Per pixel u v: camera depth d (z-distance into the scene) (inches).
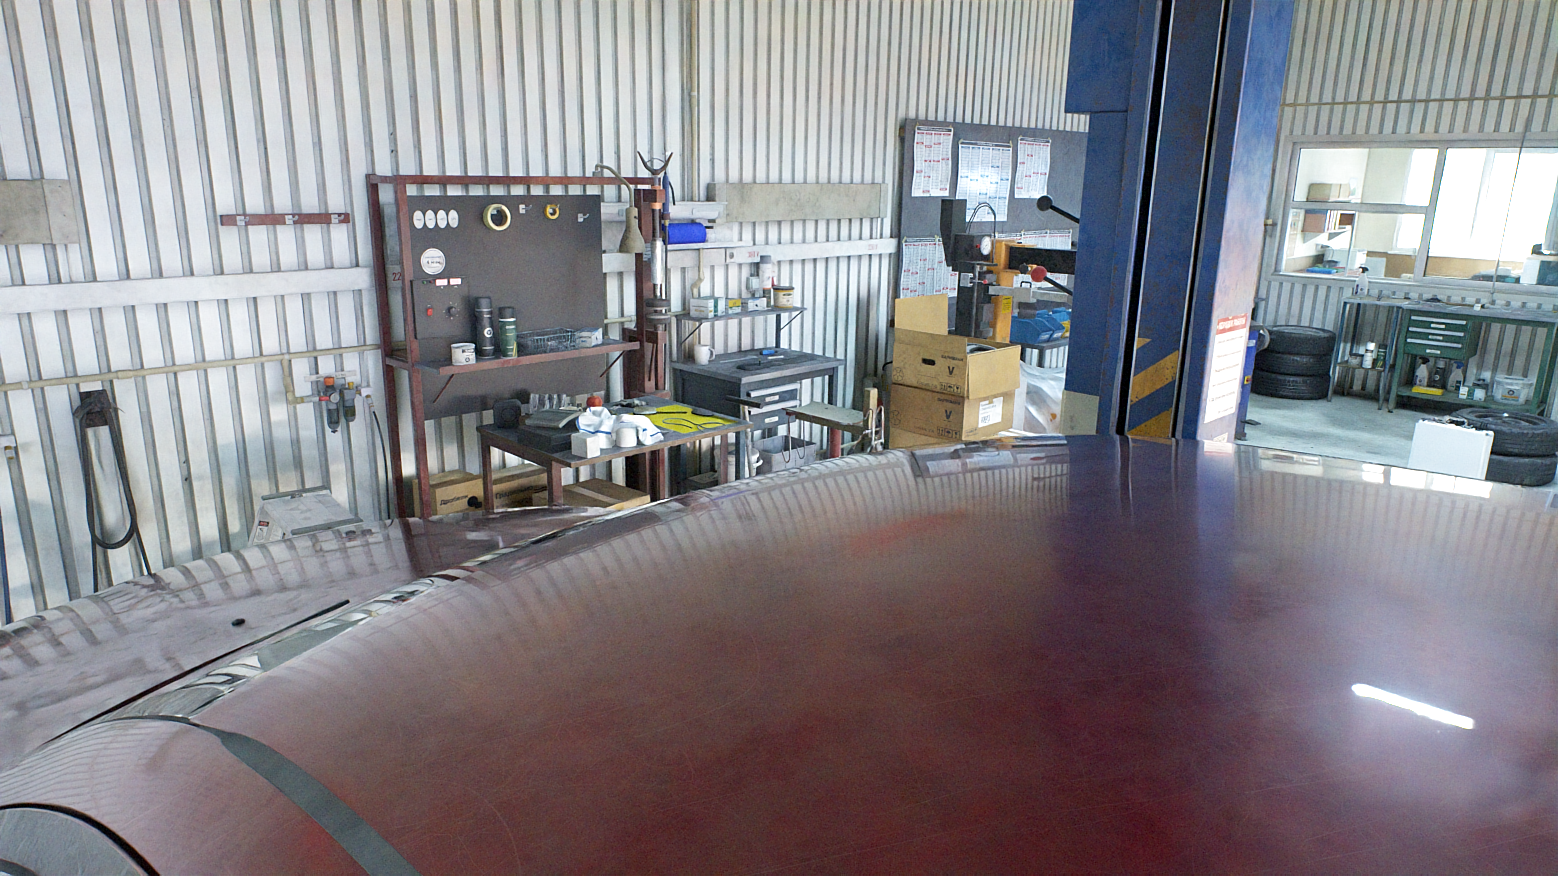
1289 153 344.61
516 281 161.96
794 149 219.09
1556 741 19.38
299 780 21.88
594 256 171.48
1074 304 84.66
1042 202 87.88
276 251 149.09
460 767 21.02
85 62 128.29
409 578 73.84
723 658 24.13
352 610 68.47
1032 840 17.19
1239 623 24.28
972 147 258.51
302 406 155.73
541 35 171.99
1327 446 276.43
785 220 217.09
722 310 201.97
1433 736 19.56
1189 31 74.09
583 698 23.03
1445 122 310.34
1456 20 304.50
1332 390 331.01
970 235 223.85
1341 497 35.06
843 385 246.98
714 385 197.56
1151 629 24.10
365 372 162.30
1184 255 77.18
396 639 28.55
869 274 245.28
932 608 25.84
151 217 137.08
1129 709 20.77
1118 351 81.69
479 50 164.94
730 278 213.03
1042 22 274.98
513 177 157.91
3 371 128.57
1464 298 315.10
